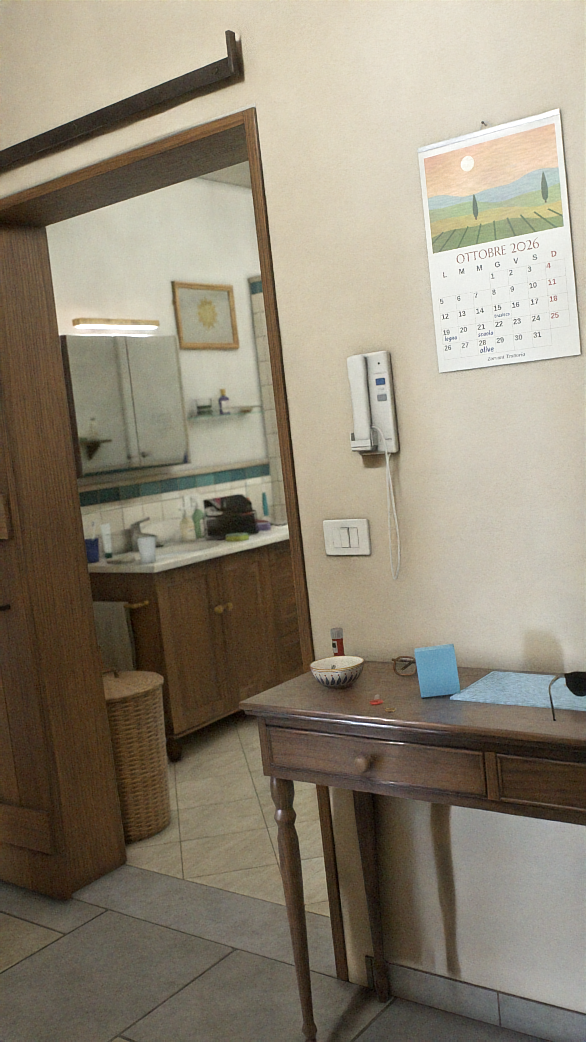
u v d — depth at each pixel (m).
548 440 1.913
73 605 3.093
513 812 1.689
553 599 1.953
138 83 2.401
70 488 3.096
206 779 3.966
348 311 2.139
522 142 1.852
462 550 2.057
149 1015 2.350
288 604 4.799
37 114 2.627
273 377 2.284
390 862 2.282
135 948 2.679
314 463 2.250
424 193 1.987
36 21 2.581
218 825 3.480
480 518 2.023
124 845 3.244
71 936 2.781
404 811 2.238
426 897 2.235
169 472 4.938
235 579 4.490
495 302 1.931
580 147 1.794
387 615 2.191
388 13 1.981
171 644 4.150
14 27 2.634
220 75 2.202
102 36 2.450
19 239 2.960
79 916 2.900
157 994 2.440
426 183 1.981
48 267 3.046
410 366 2.069
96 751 3.151
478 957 2.175
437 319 2.010
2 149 2.730
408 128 1.993
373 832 2.259
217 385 5.243
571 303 1.841
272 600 4.699
